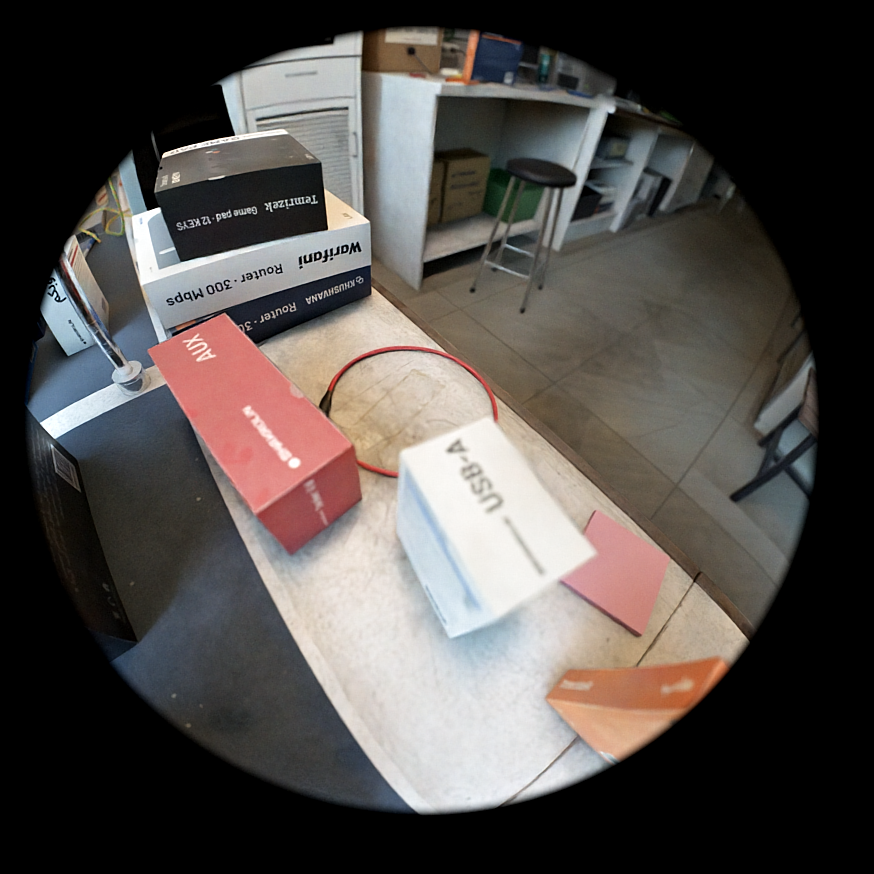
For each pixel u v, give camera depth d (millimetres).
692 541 1041
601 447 1244
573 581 261
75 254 336
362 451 327
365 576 260
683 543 1035
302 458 217
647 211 2861
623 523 302
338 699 210
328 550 270
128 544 254
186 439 318
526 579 145
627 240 2437
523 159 1363
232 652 219
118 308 431
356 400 364
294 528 239
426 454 179
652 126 1878
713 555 1013
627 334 1688
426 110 1140
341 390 370
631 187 2232
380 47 1136
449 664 228
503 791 179
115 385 350
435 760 191
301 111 1103
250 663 216
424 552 208
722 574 975
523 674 226
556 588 265
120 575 238
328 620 239
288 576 255
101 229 567
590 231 2378
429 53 1259
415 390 379
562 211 2012
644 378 1495
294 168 290
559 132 1738
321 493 236
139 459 300
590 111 1543
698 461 1240
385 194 1572
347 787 176
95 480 282
